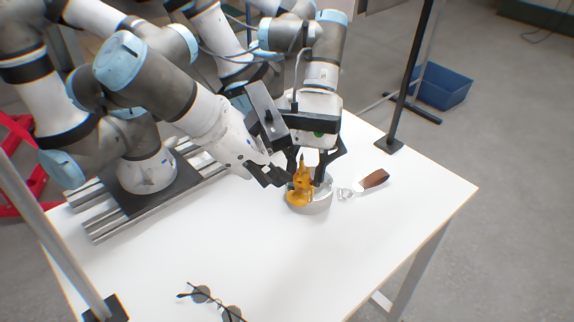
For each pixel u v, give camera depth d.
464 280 1.710
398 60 3.319
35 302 1.593
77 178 0.614
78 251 0.738
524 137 2.519
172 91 0.408
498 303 1.631
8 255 1.762
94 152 0.630
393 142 0.994
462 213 2.009
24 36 0.513
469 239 1.882
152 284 0.688
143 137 0.722
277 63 0.864
